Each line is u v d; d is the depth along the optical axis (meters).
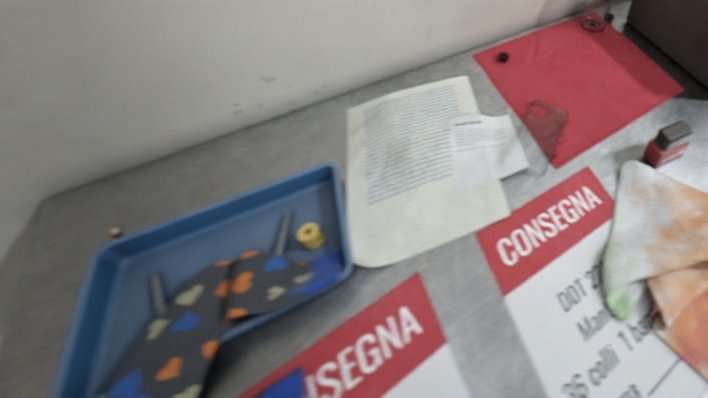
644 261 0.494
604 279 0.487
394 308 0.444
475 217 0.537
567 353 0.436
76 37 0.410
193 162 0.540
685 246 0.513
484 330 0.441
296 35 0.560
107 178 0.508
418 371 0.405
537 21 0.901
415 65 0.742
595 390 0.415
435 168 0.573
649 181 0.599
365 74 0.680
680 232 0.534
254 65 0.547
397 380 0.398
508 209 0.550
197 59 0.496
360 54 0.648
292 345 0.407
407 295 0.456
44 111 0.430
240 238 0.474
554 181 0.600
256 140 0.580
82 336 0.371
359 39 0.630
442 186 0.561
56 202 0.477
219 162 0.546
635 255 0.503
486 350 0.428
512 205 0.560
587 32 0.914
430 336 0.429
